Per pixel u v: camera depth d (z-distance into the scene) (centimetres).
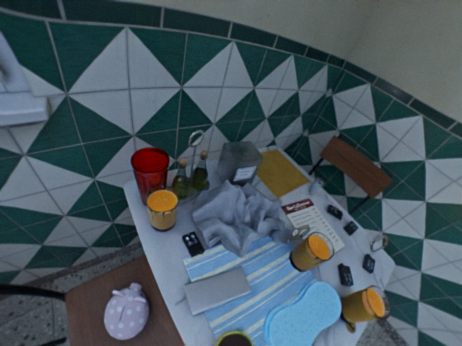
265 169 73.9
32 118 31.4
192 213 48.9
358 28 76.5
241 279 40.1
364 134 92.9
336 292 44.1
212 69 54.5
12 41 26.4
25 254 59.4
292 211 61.2
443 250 70.8
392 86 76.0
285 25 56.2
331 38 72.0
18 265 60.9
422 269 79.0
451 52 57.1
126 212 78.3
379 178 84.3
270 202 53.6
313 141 120.1
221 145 83.3
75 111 40.7
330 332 36.4
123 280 57.6
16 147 37.0
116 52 37.5
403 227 84.7
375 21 73.1
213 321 33.9
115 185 64.5
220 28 46.6
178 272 39.7
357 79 88.3
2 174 38.5
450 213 66.9
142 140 58.4
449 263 69.8
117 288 55.2
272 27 54.4
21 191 44.2
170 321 52.8
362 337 95.2
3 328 64.1
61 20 28.2
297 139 124.3
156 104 52.6
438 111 64.0
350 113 96.3
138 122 53.2
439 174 68.1
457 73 57.2
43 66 31.0
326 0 56.4
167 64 46.2
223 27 46.8
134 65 41.8
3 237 49.5
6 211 44.9
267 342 32.4
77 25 30.0
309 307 37.1
